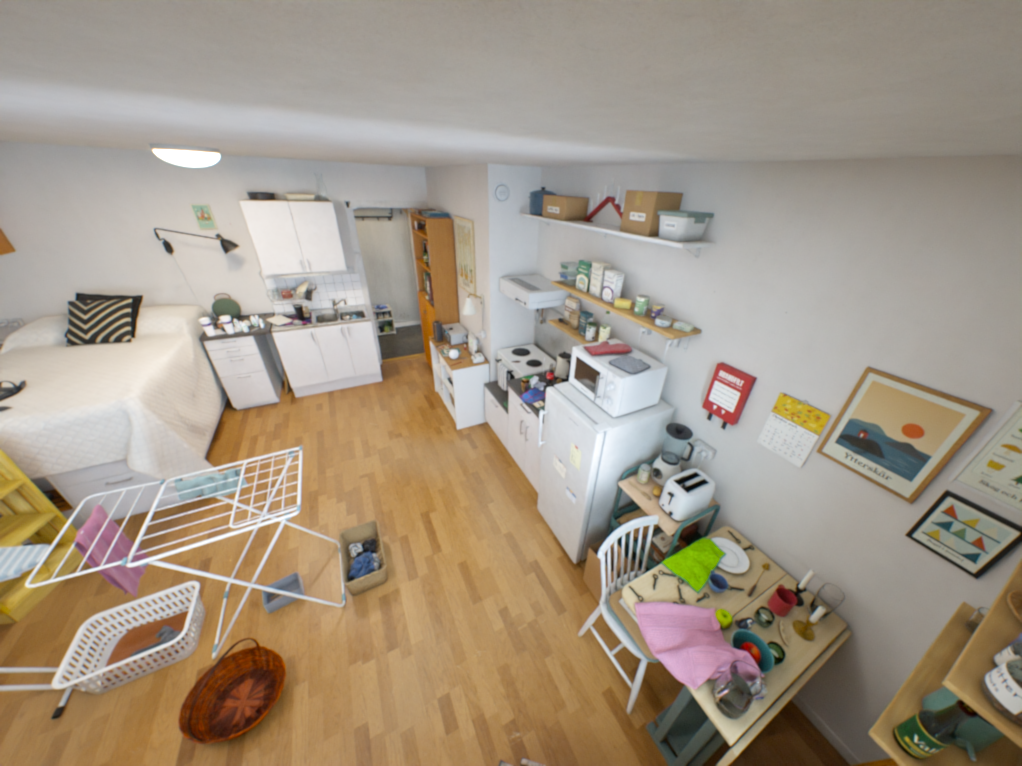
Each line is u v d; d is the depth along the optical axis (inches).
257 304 159.62
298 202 139.31
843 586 61.03
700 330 74.58
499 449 140.02
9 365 103.98
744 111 23.57
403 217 220.43
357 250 168.32
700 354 76.59
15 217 117.06
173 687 71.91
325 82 21.14
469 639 81.60
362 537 101.61
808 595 64.62
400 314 247.35
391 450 136.93
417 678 74.84
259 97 26.34
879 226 47.77
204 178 133.57
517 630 83.65
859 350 52.41
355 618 84.49
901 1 9.70
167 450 99.19
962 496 46.16
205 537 101.42
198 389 129.50
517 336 140.94
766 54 13.81
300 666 75.83
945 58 13.39
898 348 48.62
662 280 81.42
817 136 31.98
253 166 138.39
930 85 16.57
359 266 171.86
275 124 40.98
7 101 33.53
